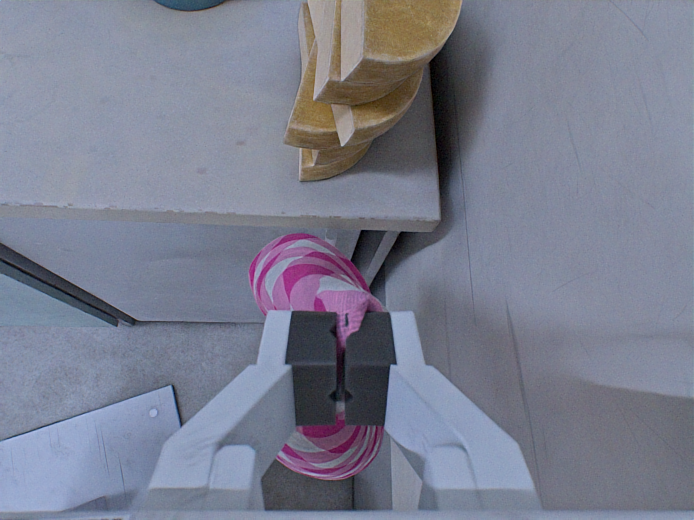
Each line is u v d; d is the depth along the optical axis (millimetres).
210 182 378
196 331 1164
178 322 1168
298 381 84
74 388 1094
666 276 172
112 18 425
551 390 248
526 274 280
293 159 392
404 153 404
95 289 824
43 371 1100
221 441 67
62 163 372
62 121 384
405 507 568
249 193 378
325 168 369
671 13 174
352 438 172
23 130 378
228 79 414
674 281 169
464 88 402
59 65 402
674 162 170
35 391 1084
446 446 67
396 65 246
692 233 161
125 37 419
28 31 411
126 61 410
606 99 210
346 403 88
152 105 397
